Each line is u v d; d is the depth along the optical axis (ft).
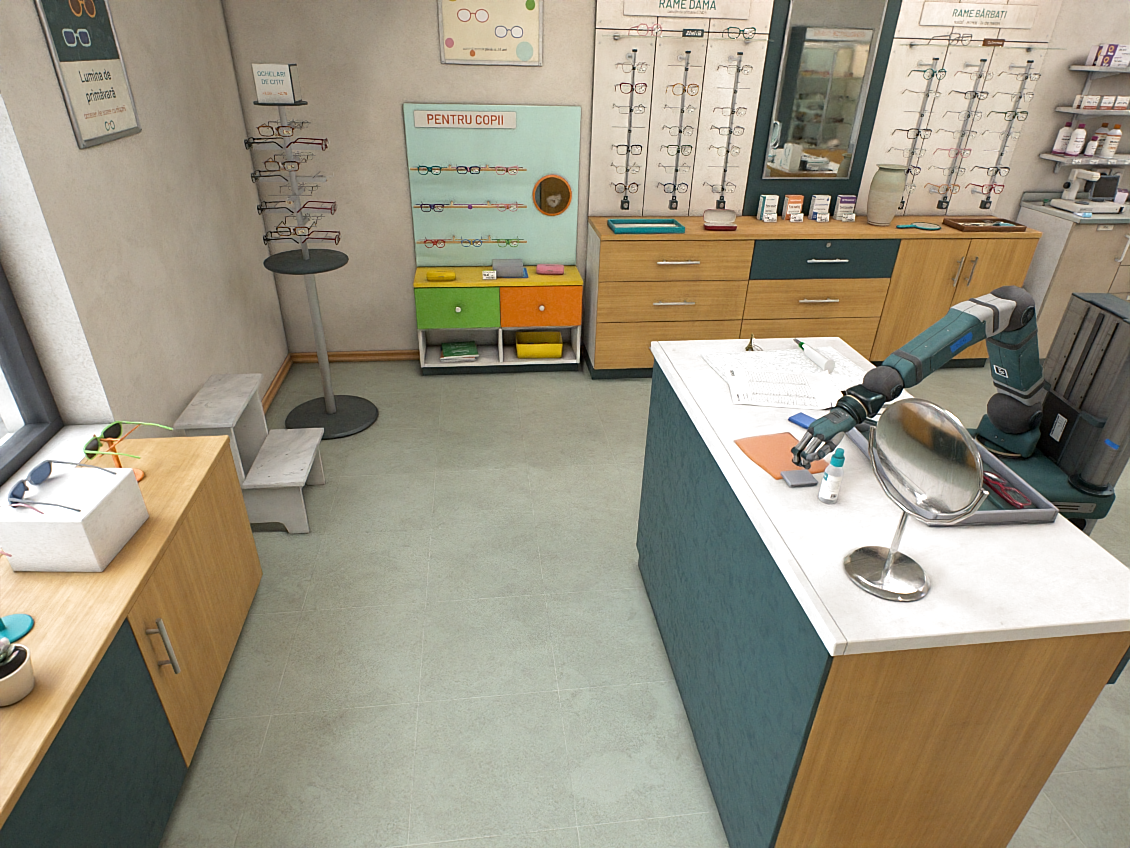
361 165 11.353
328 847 5.194
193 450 6.258
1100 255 12.283
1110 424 4.955
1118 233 12.111
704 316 11.976
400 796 5.557
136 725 4.646
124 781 4.468
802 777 4.036
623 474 9.807
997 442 5.711
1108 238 12.135
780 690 4.105
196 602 5.673
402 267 12.270
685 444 5.837
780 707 4.115
